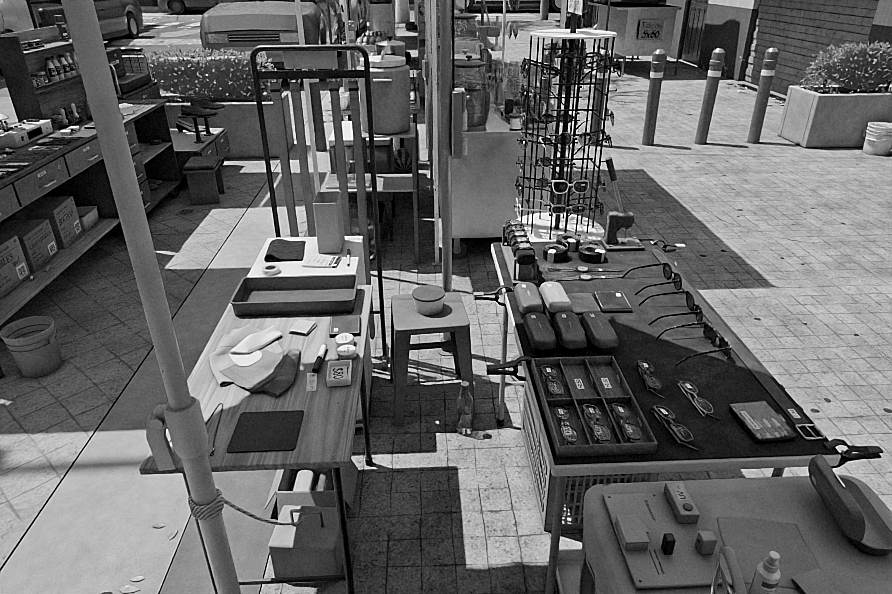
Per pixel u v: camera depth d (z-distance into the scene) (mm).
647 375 1490
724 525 1115
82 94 4554
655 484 1205
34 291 3122
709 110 6295
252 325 1866
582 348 1590
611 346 1590
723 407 1415
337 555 1858
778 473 1419
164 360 739
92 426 2537
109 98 603
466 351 2428
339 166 2565
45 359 2826
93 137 3666
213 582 1643
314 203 2270
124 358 2978
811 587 991
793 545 1076
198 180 4813
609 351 1600
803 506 1154
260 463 1348
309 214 2658
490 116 3871
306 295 2028
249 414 1490
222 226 4486
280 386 1565
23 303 3029
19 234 3260
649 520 1114
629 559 1041
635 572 1019
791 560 1049
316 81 5968
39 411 2625
